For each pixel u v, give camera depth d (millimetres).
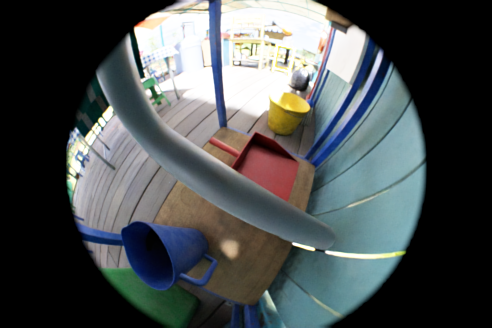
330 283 93
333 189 310
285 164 425
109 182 494
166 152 75
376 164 137
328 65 463
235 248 281
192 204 339
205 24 821
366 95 118
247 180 93
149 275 77
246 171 403
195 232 255
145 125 66
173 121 841
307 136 802
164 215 307
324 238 91
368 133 180
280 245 288
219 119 484
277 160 432
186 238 177
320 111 792
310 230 89
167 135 79
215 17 85
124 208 435
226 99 1011
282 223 85
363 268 52
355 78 166
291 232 87
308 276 170
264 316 101
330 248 179
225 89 1150
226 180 82
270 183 386
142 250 116
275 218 84
